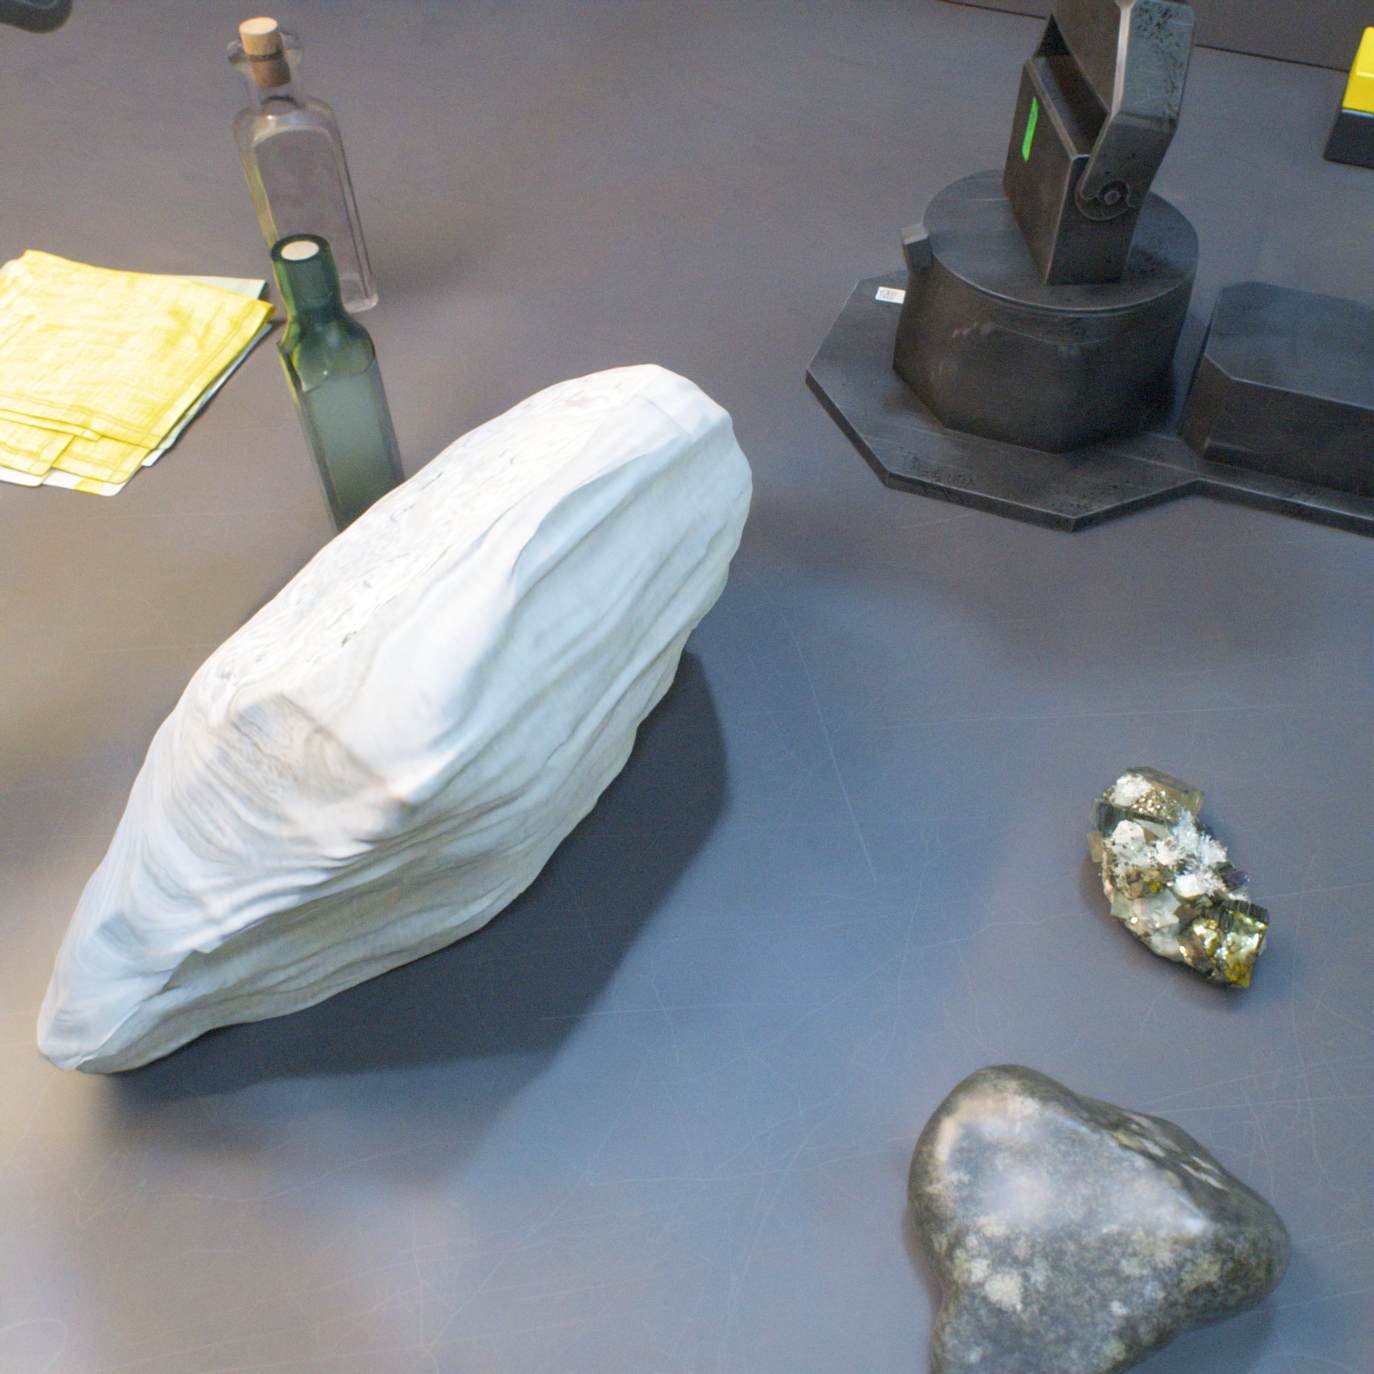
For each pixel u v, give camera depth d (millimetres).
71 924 376
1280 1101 394
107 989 363
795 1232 369
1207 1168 349
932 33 906
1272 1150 384
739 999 417
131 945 356
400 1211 373
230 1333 352
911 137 804
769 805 468
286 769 327
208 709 339
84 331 644
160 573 548
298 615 357
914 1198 355
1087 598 537
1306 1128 388
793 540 561
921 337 592
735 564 551
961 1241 344
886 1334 351
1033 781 474
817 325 669
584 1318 354
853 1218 371
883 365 630
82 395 609
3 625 528
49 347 635
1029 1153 348
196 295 658
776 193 759
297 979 387
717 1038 408
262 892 338
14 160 786
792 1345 349
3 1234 369
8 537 563
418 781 313
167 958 350
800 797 470
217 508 575
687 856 453
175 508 575
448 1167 381
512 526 331
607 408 384
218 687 341
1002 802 468
